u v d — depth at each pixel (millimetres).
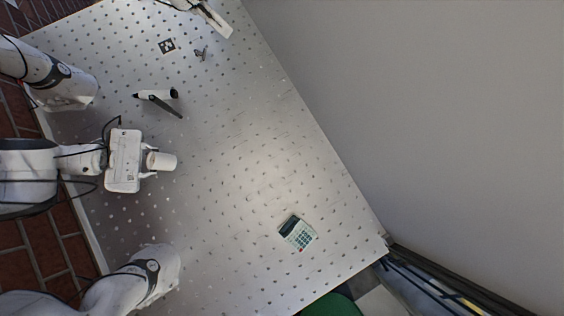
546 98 170
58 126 721
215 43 778
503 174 234
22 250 520
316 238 678
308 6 409
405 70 280
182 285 643
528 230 242
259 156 711
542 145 189
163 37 780
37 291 360
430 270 468
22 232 539
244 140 719
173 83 751
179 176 697
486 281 355
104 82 749
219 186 693
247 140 722
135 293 467
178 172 699
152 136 722
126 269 497
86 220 674
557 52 152
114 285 435
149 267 534
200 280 646
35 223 576
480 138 236
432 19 217
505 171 230
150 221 673
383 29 278
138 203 681
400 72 290
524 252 261
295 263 656
